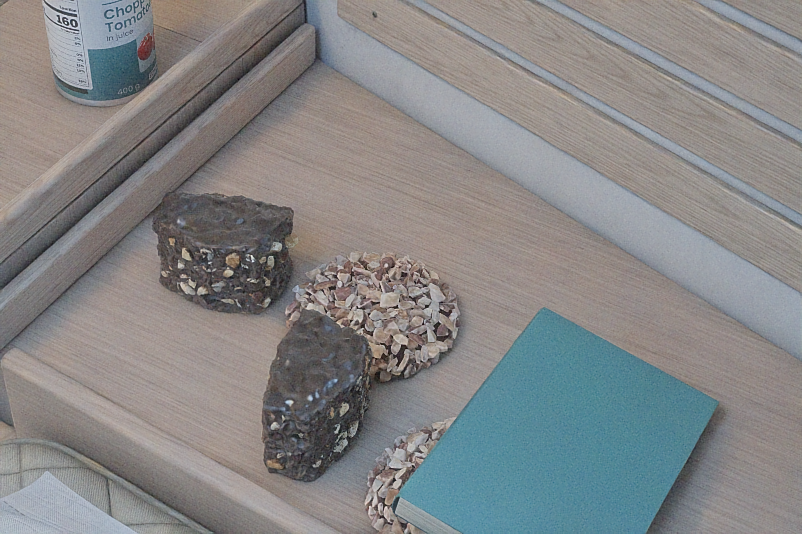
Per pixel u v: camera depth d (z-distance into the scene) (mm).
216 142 1107
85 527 816
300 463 882
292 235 989
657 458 883
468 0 1037
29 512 818
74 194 999
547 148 1064
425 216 1070
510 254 1044
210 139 1098
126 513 862
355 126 1144
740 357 978
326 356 888
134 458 884
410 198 1084
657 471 875
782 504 891
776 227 933
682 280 1029
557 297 1014
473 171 1108
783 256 940
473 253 1043
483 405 884
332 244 1046
